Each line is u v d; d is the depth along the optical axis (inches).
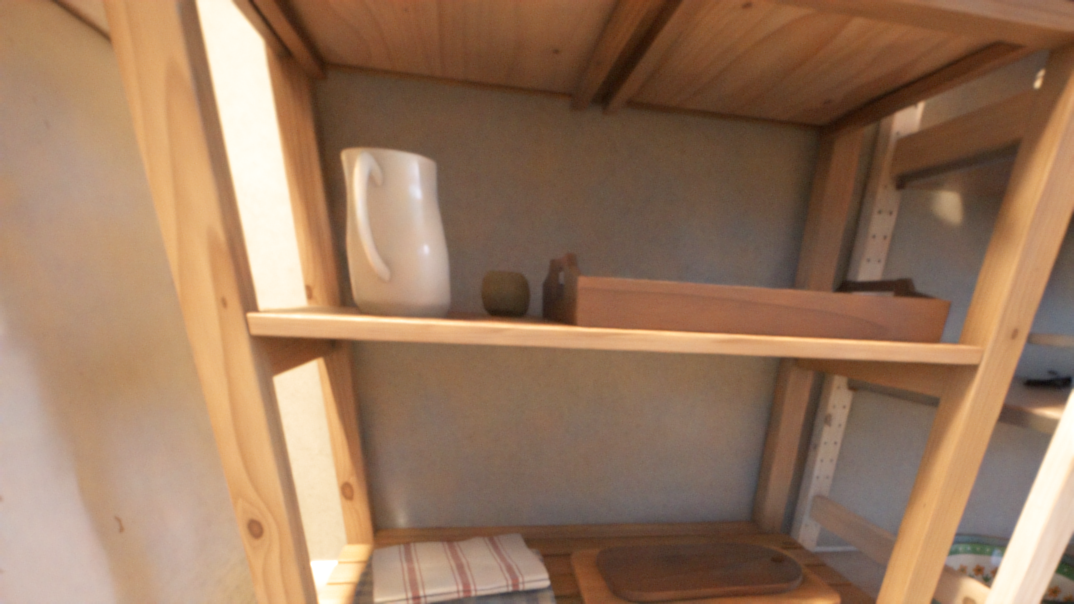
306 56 24.37
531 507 41.02
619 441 40.03
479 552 29.90
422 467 38.24
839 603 31.93
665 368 38.33
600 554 33.23
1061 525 25.14
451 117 30.17
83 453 20.85
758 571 32.19
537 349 36.24
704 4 19.81
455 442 37.91
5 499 17.33
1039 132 20.53
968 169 29.87
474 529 39.28
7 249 17.86
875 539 36.41
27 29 19.12
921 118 34.43
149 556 24.66
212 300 17.36
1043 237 21.38
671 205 34.00
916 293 25.01
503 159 31.42
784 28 21.17
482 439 38.16
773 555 34.43
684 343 20.72
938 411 25.60
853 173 32.76
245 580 34.44
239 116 28.56
